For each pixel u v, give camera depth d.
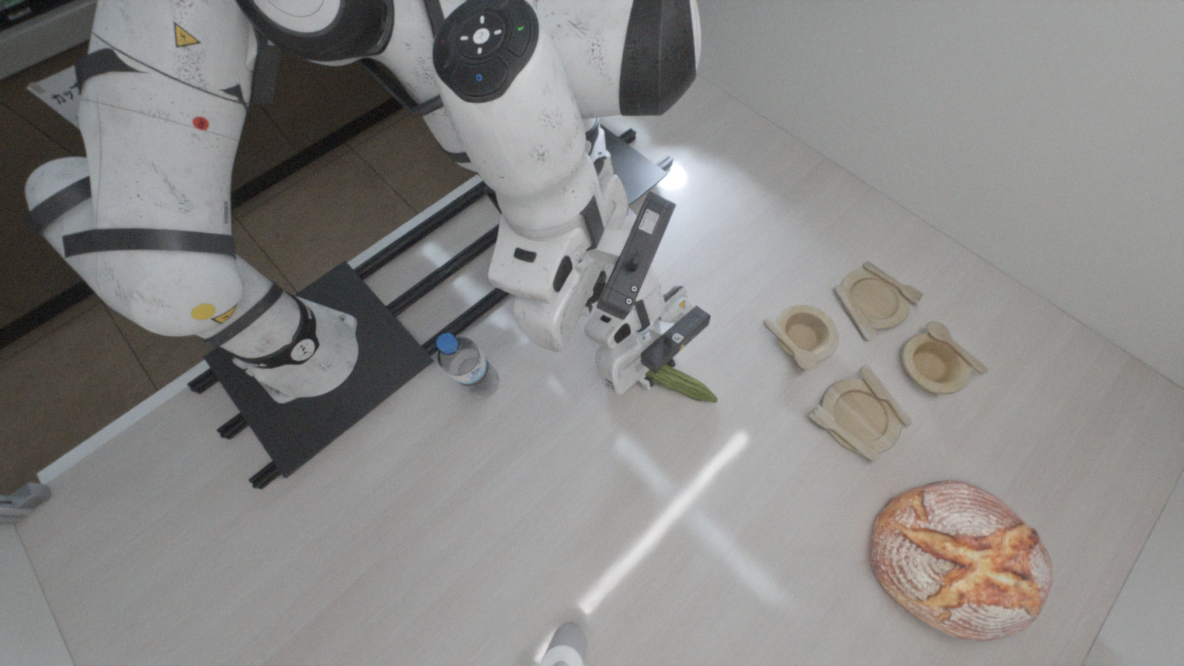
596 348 0.824
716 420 0.771
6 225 1.503
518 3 0.262
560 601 0.666
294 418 0.748
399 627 0.654
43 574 0.682
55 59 1.340
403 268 0.892
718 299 0.863
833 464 0.742
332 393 0.764
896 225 0.929
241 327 0.575
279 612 0.662
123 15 0.365
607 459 0.746
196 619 0.659
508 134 0.278
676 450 0.752
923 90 0.782
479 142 0.287
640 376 0.728
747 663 0.636
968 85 0.732
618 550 0.693
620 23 0.304
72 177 0.450
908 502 0.665
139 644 0.647
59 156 1.483
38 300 1.701
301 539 0.700
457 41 0.263
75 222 0.427
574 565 0.685
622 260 0.405
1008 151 0.751
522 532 0.703
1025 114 0.704
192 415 0.777
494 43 0.258
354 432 0.765
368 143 2.161
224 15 0.391
